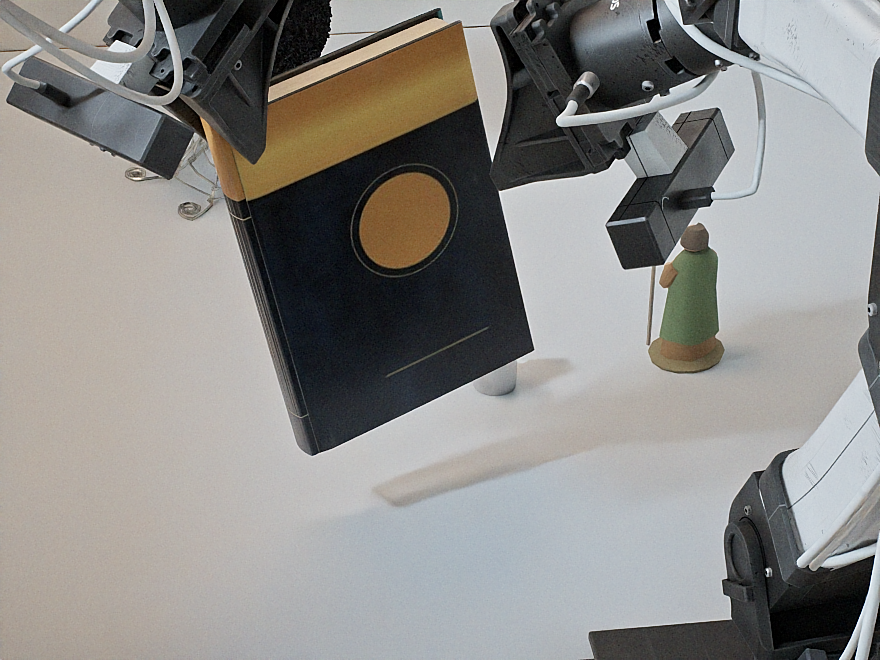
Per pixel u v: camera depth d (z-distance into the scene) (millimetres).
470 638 1341
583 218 1758
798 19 1023
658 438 1513
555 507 1448
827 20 996
